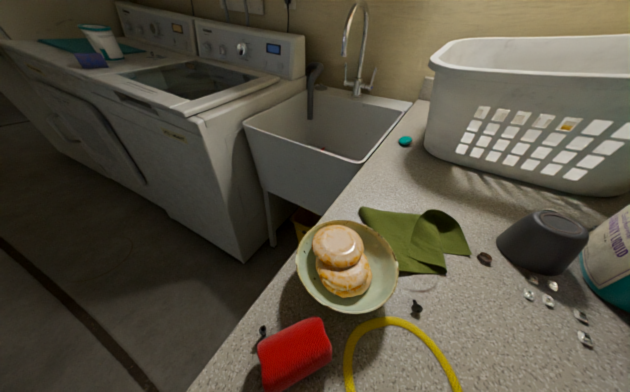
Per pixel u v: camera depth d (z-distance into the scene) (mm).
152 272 1388
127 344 1138
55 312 1256
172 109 833
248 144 1055
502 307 398
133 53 1430
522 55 738
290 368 288
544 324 385
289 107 1171
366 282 379
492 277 435
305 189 962
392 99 1149
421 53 1013
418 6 947
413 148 767
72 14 1555
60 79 1269
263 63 1220
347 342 351
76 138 1621
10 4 1406
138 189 1735
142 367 1077
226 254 1469
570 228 415
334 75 1256
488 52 768
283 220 1614
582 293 425
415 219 524
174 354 1101
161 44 1569
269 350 297
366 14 964
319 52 1235
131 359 1104
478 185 627
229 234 1235
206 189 1070
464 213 550
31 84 1412
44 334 1191
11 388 1069
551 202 583
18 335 1197
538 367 346
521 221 449
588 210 566
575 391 333
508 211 558
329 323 369
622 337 383
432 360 341
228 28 1264
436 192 604
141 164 1330
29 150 2299
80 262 1449
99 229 1625
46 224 1663
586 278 435
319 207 985
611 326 392
